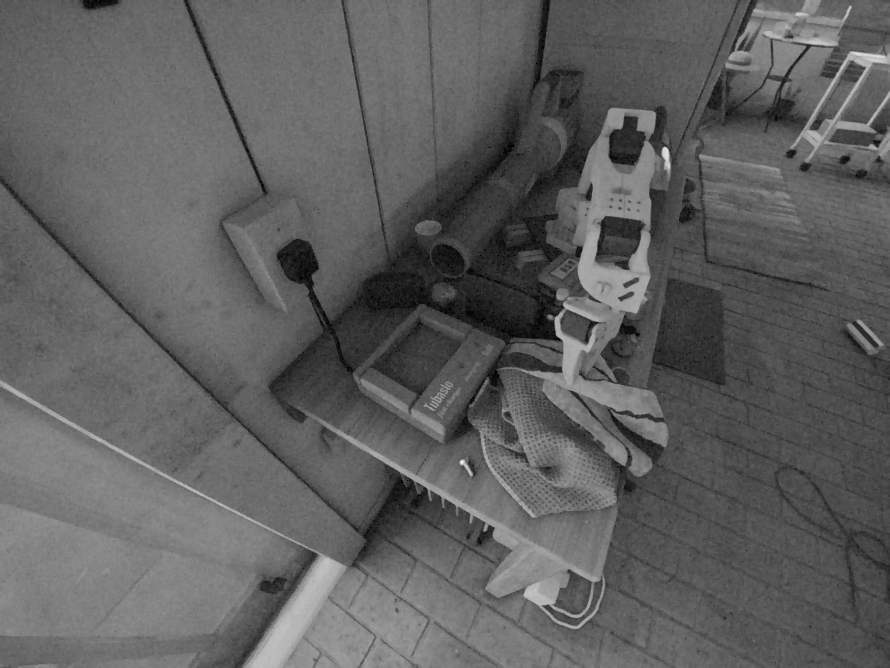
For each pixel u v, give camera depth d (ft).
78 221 0.799
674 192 2.525
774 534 3.208
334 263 1.671
